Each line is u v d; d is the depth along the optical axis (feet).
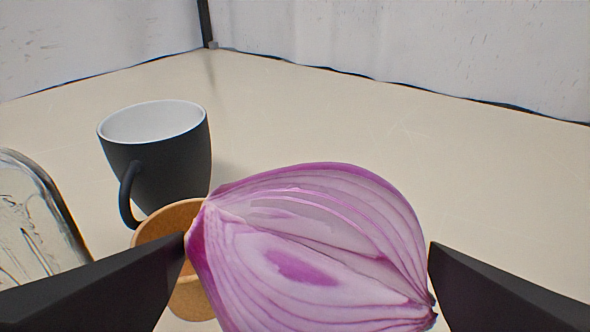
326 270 0.325
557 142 1.386
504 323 0.226
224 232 0.318
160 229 0.741
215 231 0.316
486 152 1.314
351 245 0.322
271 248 0.323
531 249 0.879
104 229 0.943
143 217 0.987
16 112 1.653
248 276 0.294
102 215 0.994
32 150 1.326
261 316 0.275
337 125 1.517
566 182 1.140
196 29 2.707
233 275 0.291
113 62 2.214
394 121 1.554
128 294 0.246
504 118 1.589
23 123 1.542
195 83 2.009
